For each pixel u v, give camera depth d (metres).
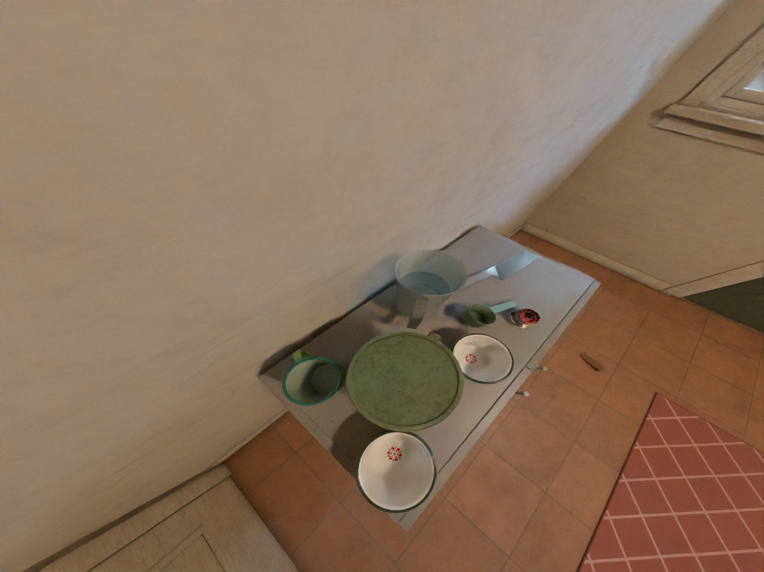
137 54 0.092
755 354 1.311
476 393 0.436
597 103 0.583
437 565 0.815
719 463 1.009
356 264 0.375
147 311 0.185
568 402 1.133
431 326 0.512
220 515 0.770
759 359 1.295
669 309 1.465
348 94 0.159
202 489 0.796
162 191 0.132
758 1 0.697
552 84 0.345
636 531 0.878
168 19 0.091
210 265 0.191
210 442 0.626
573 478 0.966
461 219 0.575
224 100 0.120
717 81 0.832
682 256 1.322
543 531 0.873
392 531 0.859
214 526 0.728
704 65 0.831
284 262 0.251
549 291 0.577
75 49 0.083
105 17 0.082
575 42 0.298
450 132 0.269
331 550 0.827
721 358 1.290
